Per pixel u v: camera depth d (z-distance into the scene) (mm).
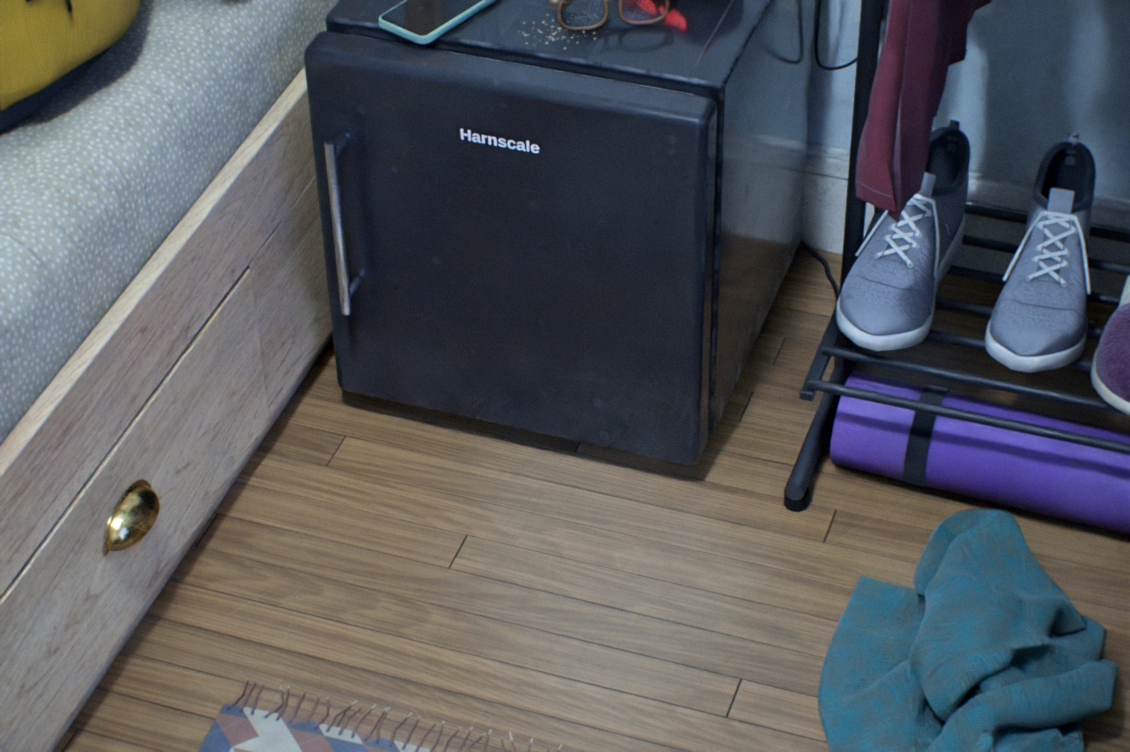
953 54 2511
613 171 2409
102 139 2287
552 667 2461
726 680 2442
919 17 2180
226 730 2394
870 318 2555
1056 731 2307
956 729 2280
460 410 2703
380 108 2462
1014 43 2753
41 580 2221
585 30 2458
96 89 2350
